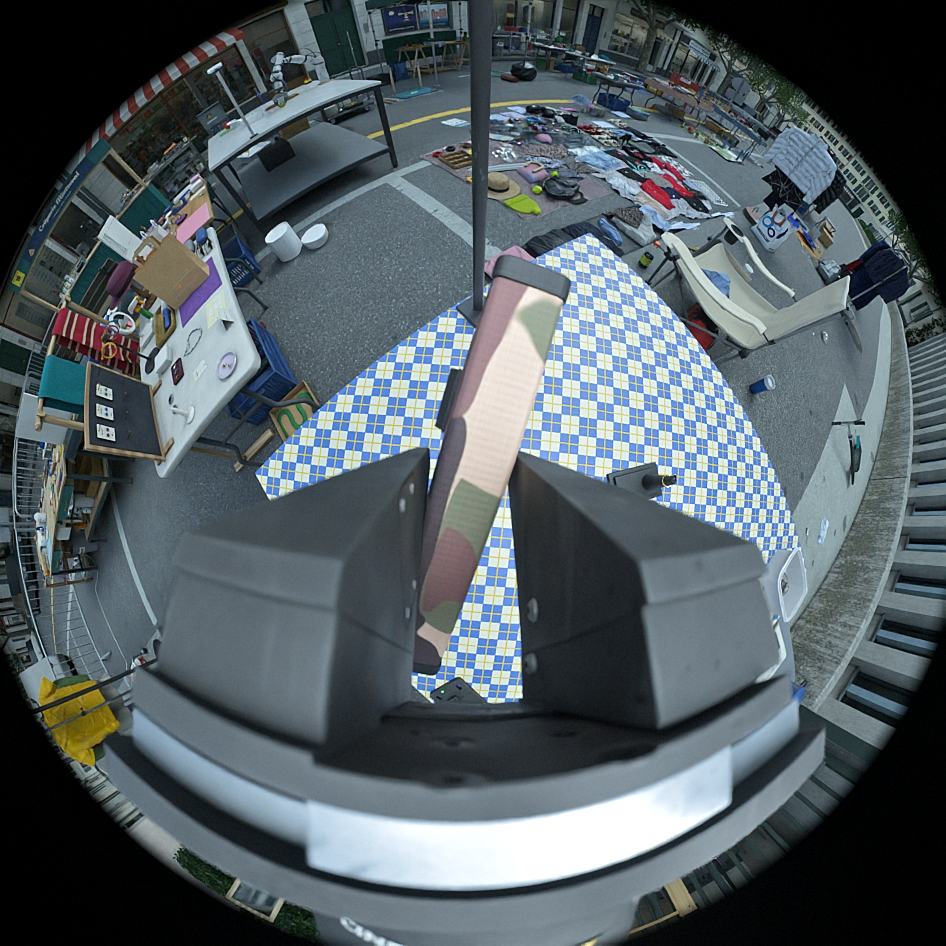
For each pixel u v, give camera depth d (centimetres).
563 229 146.6
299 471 48.4
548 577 5.9
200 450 100.9
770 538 44.9
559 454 47.8
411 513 7.3
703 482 46.7
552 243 139.0
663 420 48.0
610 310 50.2
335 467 48.3
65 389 29.5
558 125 164.0
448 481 9.6
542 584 6.3
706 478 46.8
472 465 9.5
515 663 44.6
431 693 43.3
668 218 151.0
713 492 46.5
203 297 71.1
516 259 7.8
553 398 48.6
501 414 9.1
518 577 8.8
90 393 35.4
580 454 47.7
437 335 50.1
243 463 112.7
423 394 49.1
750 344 79.5
